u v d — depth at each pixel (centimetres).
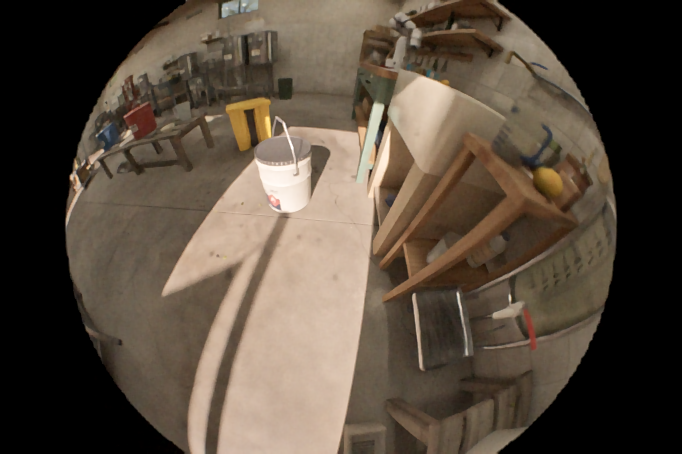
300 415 46.3
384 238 83.0
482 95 67.2
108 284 49.6
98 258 53.8
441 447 17.3
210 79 251.7
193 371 46.5
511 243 58.1
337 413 48.8
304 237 100.2
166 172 120.2
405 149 92.4
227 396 44.5
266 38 178.1
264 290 78.5
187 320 60.2
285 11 160.1
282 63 256.1
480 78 64.2
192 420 29.4
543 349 28.1
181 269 74.5
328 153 159.0
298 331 69.7
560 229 29.8
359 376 60.4
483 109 28.7
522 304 22.5
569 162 19.8
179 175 119.3
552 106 26.7
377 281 89.8
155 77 184.5
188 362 48.2
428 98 40.8
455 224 71.2
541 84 27.1
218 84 267.7
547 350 26.0
